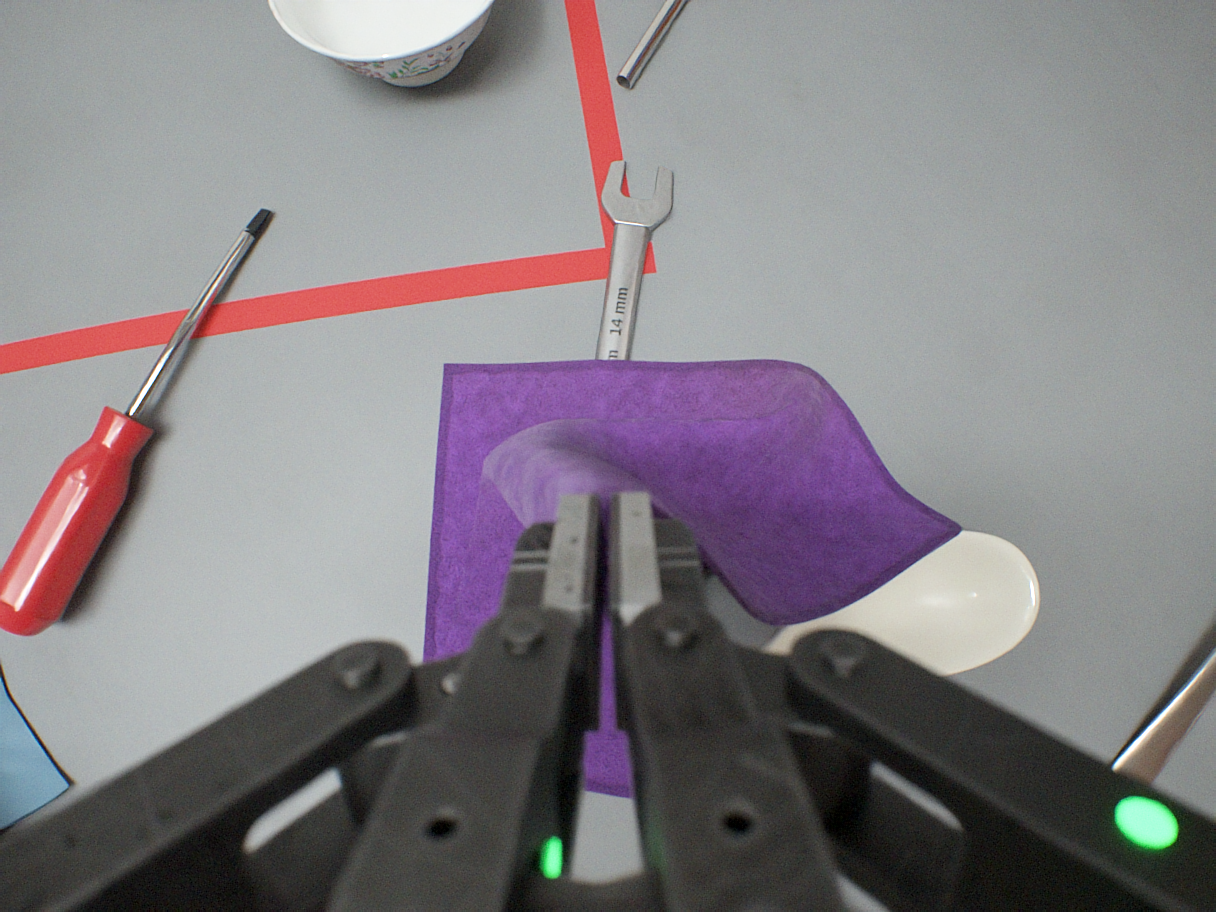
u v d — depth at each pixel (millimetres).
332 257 275
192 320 260
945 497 267
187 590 254
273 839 73
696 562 102
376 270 275
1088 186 290
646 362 266
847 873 71
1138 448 272
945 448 270
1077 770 56
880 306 278
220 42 291
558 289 276
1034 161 291
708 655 74
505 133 286
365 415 266
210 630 252
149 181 279
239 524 258
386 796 51
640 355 272
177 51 290
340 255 276
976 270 282
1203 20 309
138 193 278
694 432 253
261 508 259
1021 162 291
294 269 274
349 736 66
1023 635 233
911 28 300
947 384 274
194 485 260
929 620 251
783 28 298
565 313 274
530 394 265
